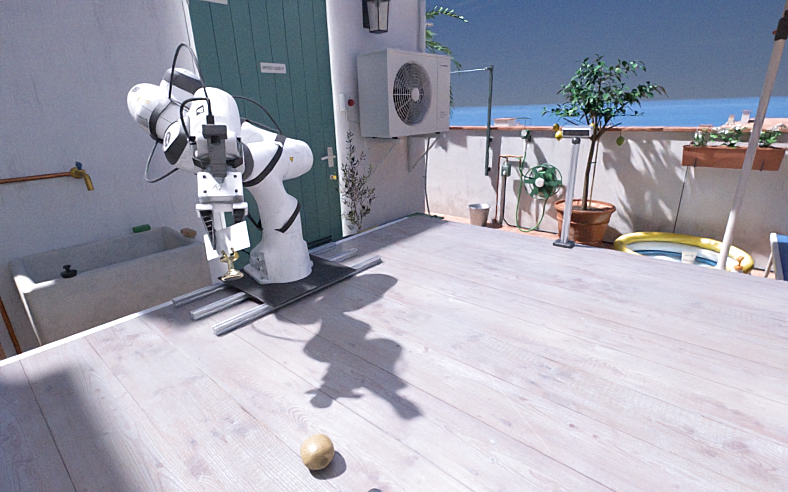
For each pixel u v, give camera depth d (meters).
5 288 1.554
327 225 2.734
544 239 1.469
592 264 1.229
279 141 1.058
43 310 1.299
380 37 2.758
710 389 0.686
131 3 1.676
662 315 0.926
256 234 2.336
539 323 0.911
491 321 0.927
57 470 0.574
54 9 1.503
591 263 1.237
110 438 0.628
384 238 1.545
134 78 1.735
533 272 1.186
